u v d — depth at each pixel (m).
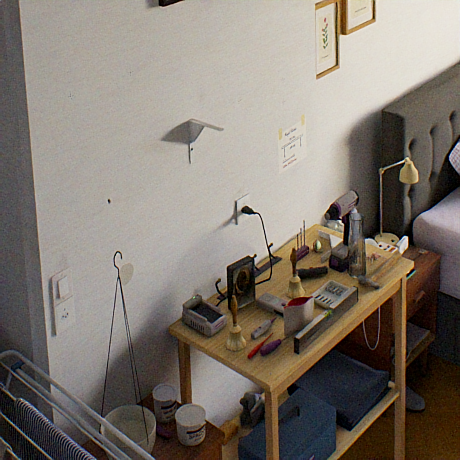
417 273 4.212
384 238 4.485
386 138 4.487
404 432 3.906
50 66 2.908
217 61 3.519
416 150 4.551
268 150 3.829
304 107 3.992
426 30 4.876
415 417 4.214
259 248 3.859
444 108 4.719
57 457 2.660
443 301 4.430
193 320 3.392
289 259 3.837
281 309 3.439
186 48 3.378
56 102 2.943
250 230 3.797
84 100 3.031
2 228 3.074
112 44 3.098
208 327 3.336
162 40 3.278
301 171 4.029
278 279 3.695
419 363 4.582
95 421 3.238
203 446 3.122
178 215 3.448
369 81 4.497
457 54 5.180
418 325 4.496
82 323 3.138
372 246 3.891
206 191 3.556
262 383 3.099
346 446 3.566
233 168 3.666
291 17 3.847
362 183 4.555
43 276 2.983
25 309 3.055
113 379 3.283
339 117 4.329
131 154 3.225
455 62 5.173
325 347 3.361
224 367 3.768
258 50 3.703
